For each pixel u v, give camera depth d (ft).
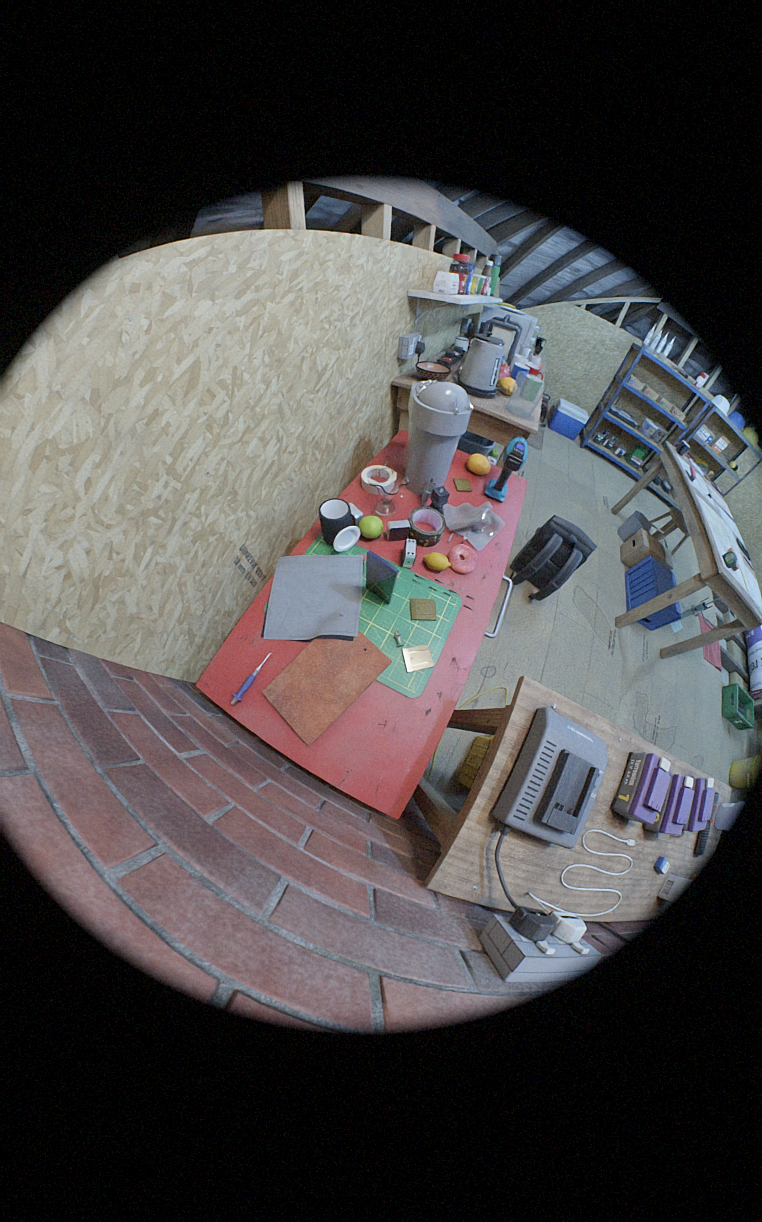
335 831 1.157
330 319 1.424
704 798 0.664
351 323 1.617
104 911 0.177
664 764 0.821
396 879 0.902
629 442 6.418
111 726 0.787
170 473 1.182
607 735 1.115
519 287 4.240
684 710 3.445
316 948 0.386
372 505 2.571
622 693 3.746
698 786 0.743
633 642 4.165
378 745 1.693
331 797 1.621
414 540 2.152
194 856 0.505
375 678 1.805
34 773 0.323
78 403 0.563
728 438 3.258
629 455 6.290
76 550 0.864
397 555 2.322
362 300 1.508
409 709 1.795
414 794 2.130
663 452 3.623
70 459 0.659
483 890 0.825
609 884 0.713
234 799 0.965
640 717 3.518
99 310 0.376
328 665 1.843
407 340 2.292
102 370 0.568
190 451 1.222
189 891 0.382
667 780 0.772
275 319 1.099
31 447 0.475
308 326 1.327
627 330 4.226
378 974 0.338
